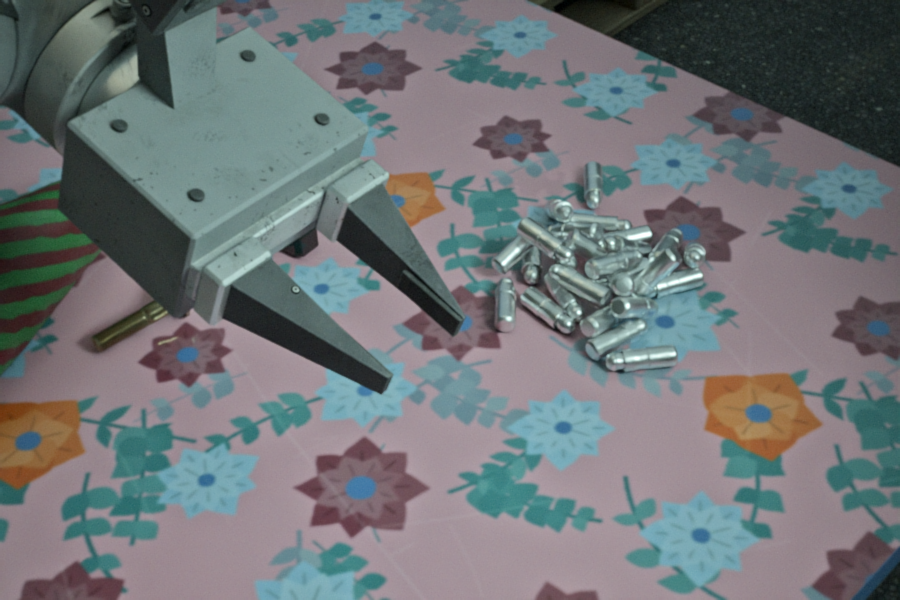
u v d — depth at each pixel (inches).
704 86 38.49
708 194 35.13
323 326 22.47
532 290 32.13
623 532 27.66
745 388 30.33
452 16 41.48
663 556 27.22
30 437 29.99
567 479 28.68
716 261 33.32
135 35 23.77
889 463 28.70
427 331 31.92
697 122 37.31
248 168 23.02
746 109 37.66
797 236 33.87
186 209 22.19
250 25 41.48
